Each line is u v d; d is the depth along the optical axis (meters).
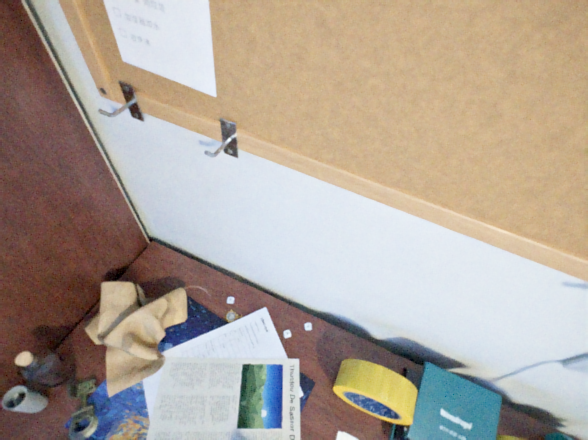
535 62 0.173
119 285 0.494
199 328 0.510
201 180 0.418
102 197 0.459
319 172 0.293
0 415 0.419
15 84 0.302
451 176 0.246
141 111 0.335
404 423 0.418
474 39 0.177
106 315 0.467
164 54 0.274
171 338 0.497
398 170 0.263
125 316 0.472
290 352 0.505
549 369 0.406
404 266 0.373
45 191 0.373
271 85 0.253
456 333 0.435
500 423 0.473
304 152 0.291
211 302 0.542
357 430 0.449
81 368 0.462
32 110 0.325
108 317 0.466
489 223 0.260
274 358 0.493
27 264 0.387
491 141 0.214
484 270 0.323
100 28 0.283
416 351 0.529
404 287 0.405
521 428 0.471
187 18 0.240
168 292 0.545
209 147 0.361
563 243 0.249
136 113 0.339
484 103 0.199
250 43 0.234
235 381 0.467
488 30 0.171
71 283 0.467
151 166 0.445
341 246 0.397
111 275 0.546
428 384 0.428
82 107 0.408
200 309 0.529
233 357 0.488
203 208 0.472
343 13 0.194
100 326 0.460
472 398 0.420
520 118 0.196
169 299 0.487
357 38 0.201
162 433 0.421
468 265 0.328
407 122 0.229
